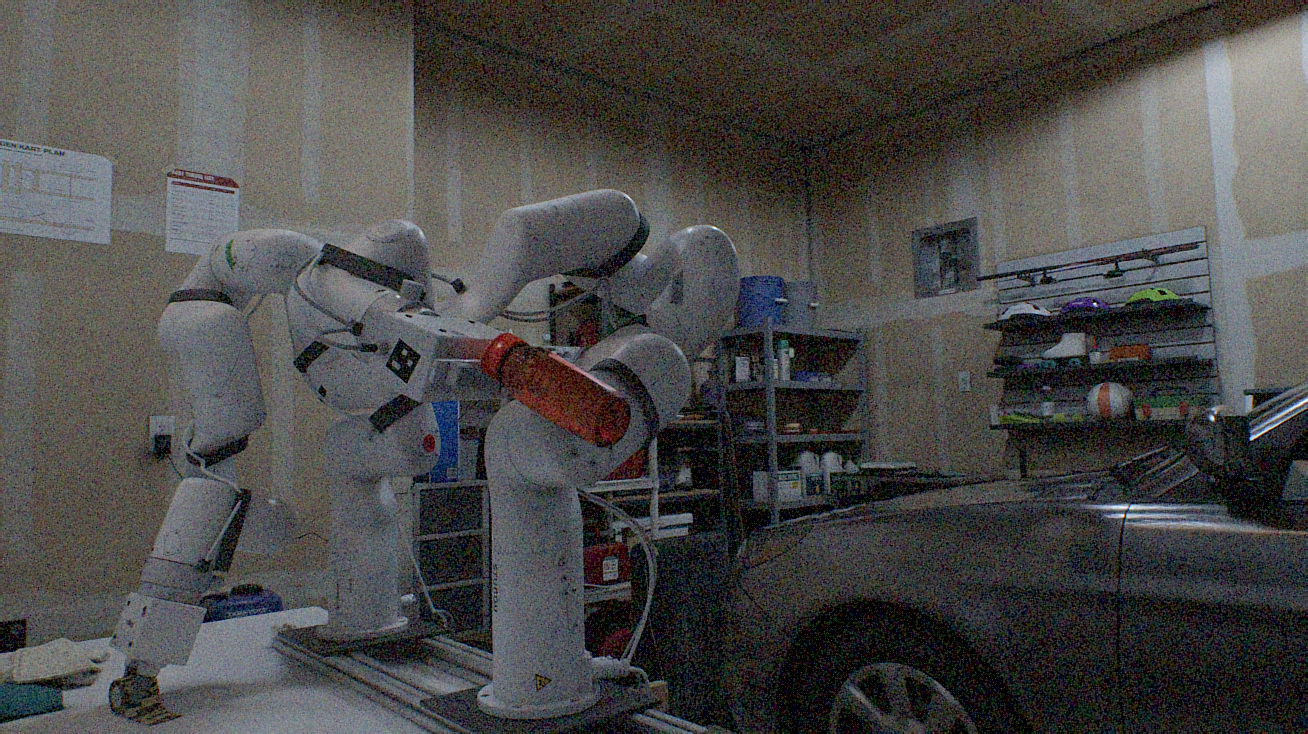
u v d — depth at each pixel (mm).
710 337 976
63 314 2514
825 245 5578
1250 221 3783
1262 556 1397
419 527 3240
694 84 4655
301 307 785
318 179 3054
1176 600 1483
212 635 1360
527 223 906
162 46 2753
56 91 2551
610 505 942
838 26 4036
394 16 3308
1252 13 3811
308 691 1034
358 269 795
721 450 4335
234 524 1042
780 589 2187
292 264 1065
